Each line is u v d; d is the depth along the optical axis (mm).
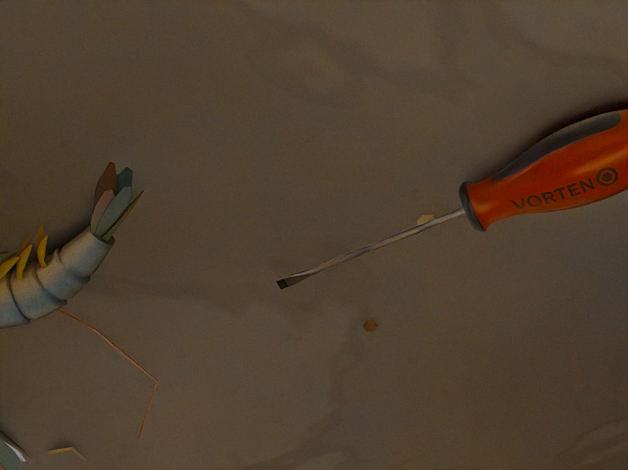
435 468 671
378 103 561
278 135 565
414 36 546
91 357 619
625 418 663
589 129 557
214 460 658
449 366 638
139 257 592
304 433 653
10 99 546
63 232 582
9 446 634
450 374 640
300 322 618
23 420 635
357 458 664
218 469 661
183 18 534
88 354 618
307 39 543
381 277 608
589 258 611
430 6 540
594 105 569
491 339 631
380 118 565
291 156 571
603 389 652
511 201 566
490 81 560
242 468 662
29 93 546
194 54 543
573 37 552
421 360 635
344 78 554
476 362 638
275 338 621
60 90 546
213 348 622
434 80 557
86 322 608
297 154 571
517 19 546
